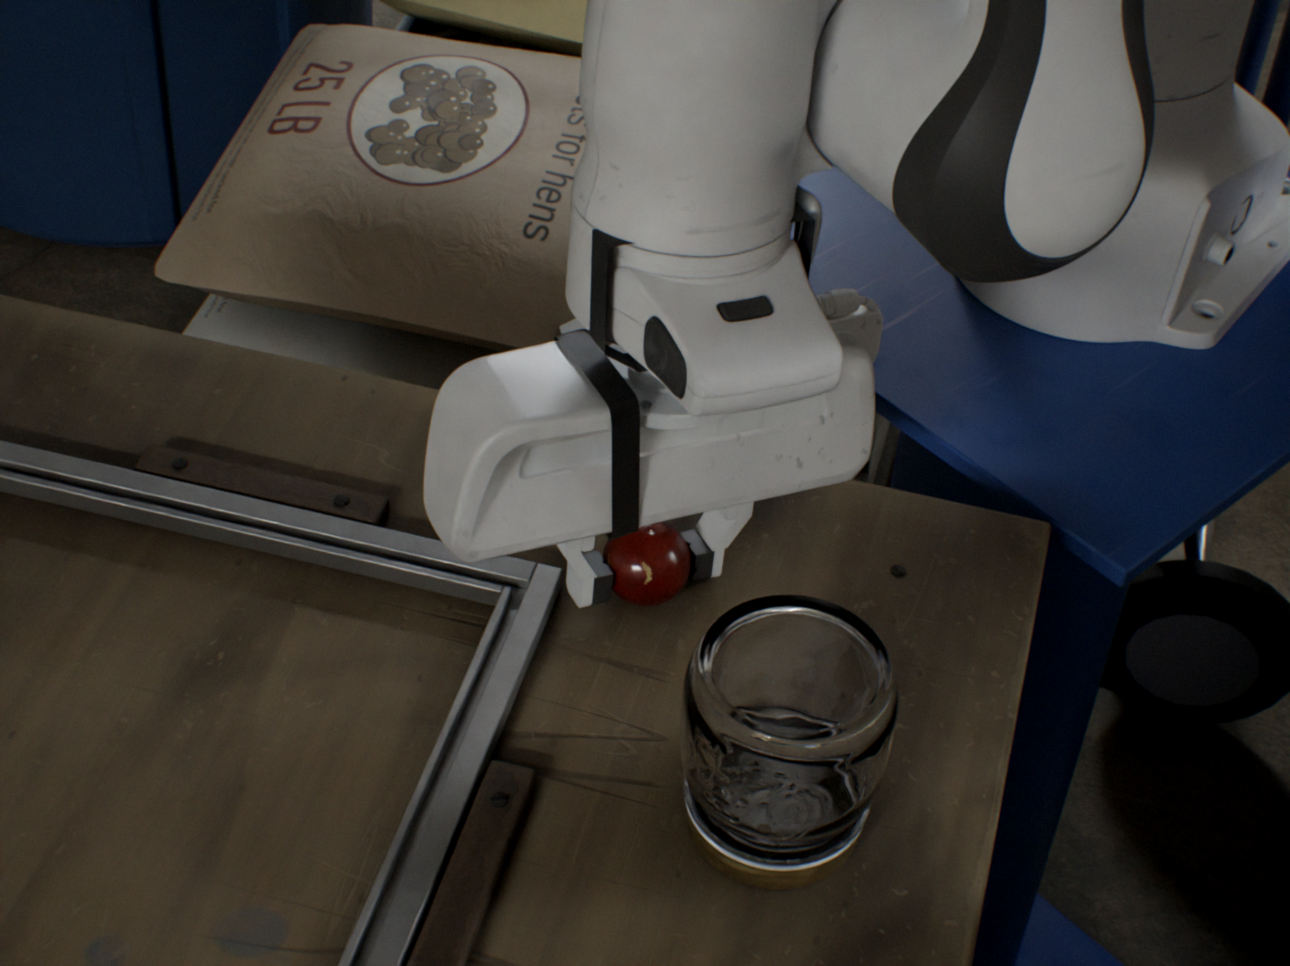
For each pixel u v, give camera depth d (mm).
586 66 779
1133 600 1935
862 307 905
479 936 811
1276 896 1898
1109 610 1279
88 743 868
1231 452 1055
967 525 988
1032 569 970
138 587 931
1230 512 2255
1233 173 1088
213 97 2355
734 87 753
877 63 769
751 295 800
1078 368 1096
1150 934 1861
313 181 1676
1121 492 1030
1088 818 1949
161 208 2414
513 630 911
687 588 949
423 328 1660
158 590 931
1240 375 1099
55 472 965
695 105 755
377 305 1653
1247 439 1063
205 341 1053
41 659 899
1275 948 1857
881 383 1079
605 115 774
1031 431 1058
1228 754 2014
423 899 809
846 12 787
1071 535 1008
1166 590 1916
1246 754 2015
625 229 793
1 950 795
